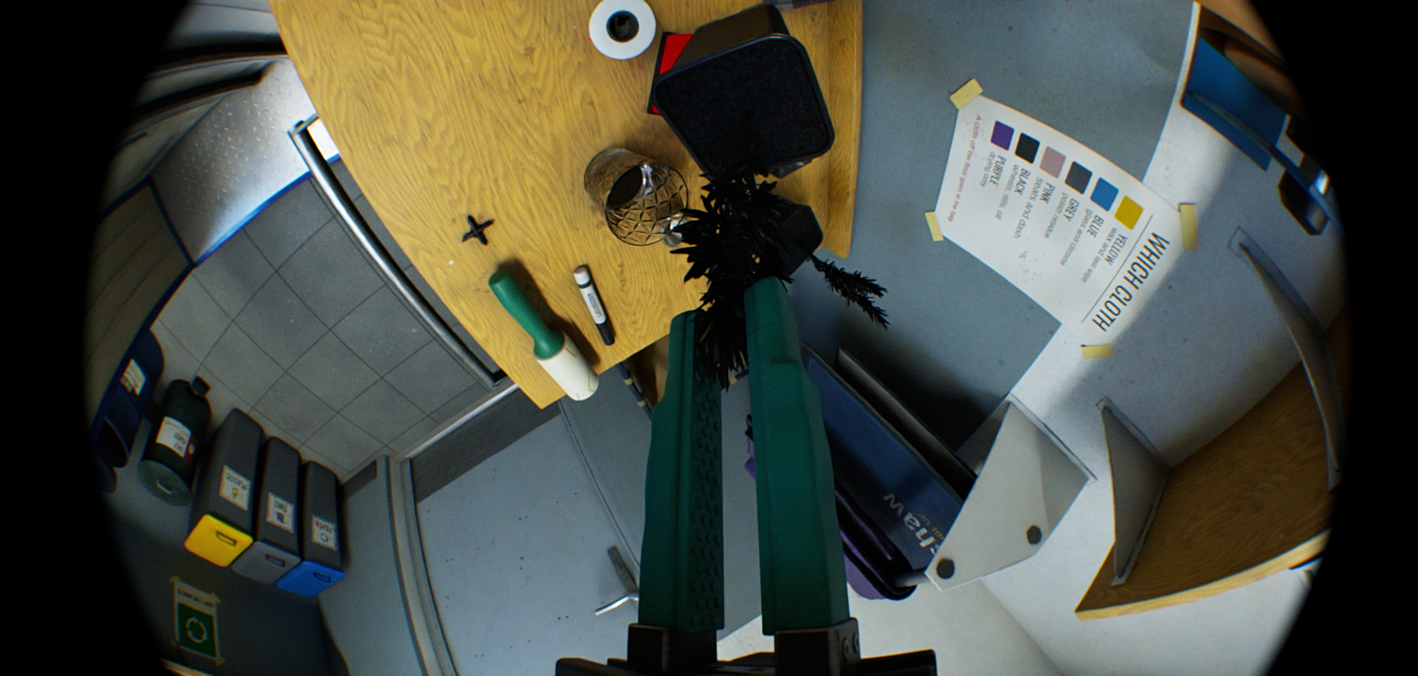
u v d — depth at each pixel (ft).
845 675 0.178
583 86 0.989
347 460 3.841
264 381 2.447
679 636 0.225
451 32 0.644
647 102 1.144
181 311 1.232
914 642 2.338
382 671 2.284
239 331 1.979
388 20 0.502
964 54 0.919
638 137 1.220
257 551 1.740
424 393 4.203
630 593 3.143
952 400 2.037
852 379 2.162
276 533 2.099
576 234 1.342
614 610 3.191
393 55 0.583
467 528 3.857
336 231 2.430
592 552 3.599
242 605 1.378
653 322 1.877
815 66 1.360
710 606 0.252
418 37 0.595
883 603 2.617
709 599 0.254
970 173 1.222
